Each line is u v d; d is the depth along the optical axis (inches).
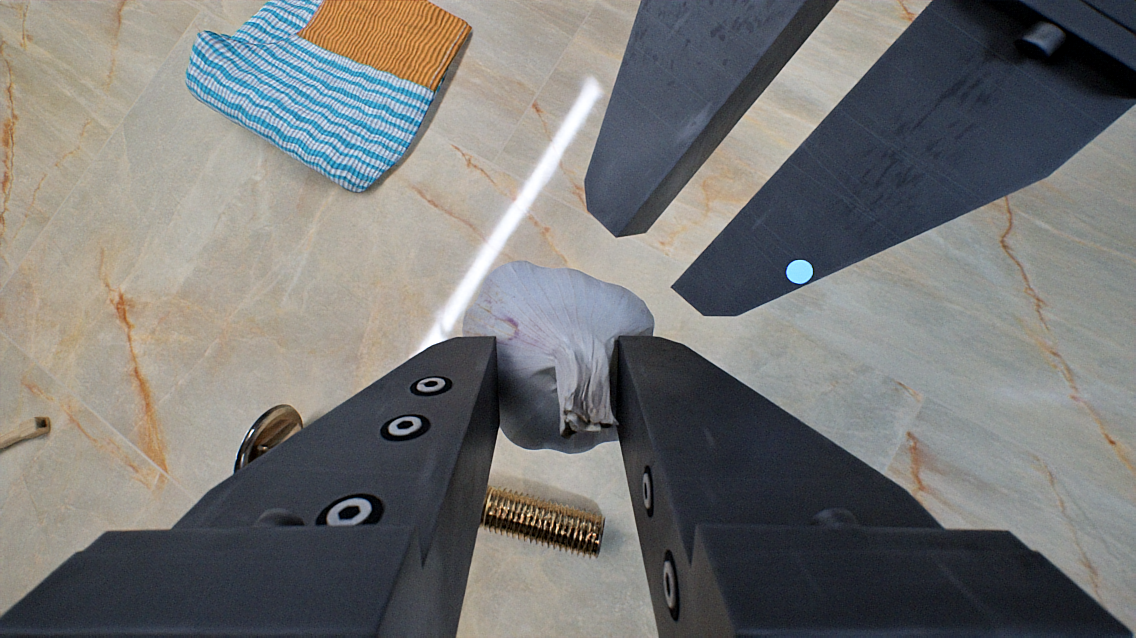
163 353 10.67
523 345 5.02
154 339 10.77
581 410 3.86
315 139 10.16
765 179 9.31
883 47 9.41
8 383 11.15
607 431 5.37
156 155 11.67
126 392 10.63
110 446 10.46
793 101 9.50
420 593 2.21
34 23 13.11
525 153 10.18
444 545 2.67
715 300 4.34
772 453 3.06
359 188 10.36
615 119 4.44
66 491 10.43
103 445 10.49
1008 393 8.05
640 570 8.43
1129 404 7.77
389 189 10.53
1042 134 3.24
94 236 11.52
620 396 4.77
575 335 4.80
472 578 8.83
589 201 4.68
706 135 4.35
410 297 10.00
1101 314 8.05
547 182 9.99
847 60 9.48
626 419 4.35
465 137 10.47
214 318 10.63
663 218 9.48
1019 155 3.31
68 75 12.58
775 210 4.00
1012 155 3.32
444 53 10.52
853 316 8.63
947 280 8.50
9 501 10.60
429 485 2.78
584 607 8.46
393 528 2.13
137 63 12.29
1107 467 7.66
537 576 8.67
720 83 4.01
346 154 10.23
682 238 9.35
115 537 2.10
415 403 3.65
